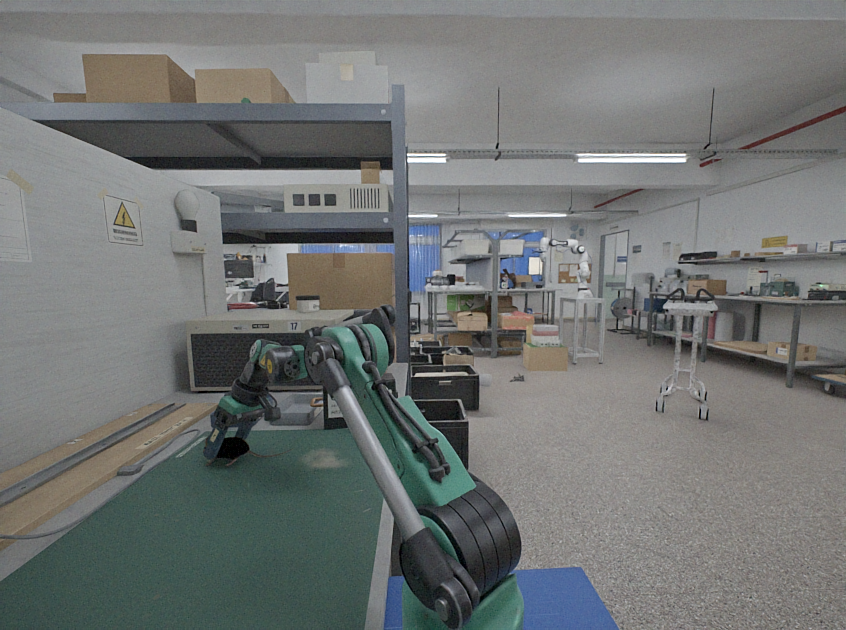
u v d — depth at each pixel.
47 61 3.284
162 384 0.979
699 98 4.063
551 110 4.329
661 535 1.648
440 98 4.018
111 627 0.330
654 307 6.264
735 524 1.717
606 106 4.237
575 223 9.067
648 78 3.643
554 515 1.791
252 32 2.022
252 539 0.440
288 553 0.417
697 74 3.577
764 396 3.520
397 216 1.356
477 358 5.256
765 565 1.473
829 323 4.060
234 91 1.449
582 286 4.913
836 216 3.981
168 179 1.012
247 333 0.990
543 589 0.475
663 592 1.351
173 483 0.562
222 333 0.990
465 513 0.261
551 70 3.488
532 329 4.765
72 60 3.271
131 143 1.682
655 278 7.001
